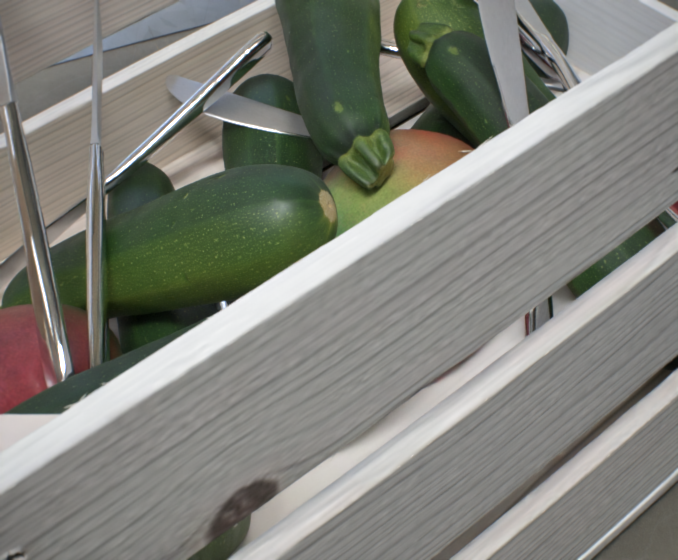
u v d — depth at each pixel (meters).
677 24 0.387
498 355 0.640
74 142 0.678
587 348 0.445
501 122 0.615
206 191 0.531
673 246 0.457
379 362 0.354
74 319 0.551
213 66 0.718
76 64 0.829
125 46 0.842
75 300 0.587
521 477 0.466
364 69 0.598
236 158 0.676
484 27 0.592
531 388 0.431
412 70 0.674
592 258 0.411
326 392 0.344
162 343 0.508
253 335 0.308
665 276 0.460
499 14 0.593
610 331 0.451
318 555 0.390
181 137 0.731
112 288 0.567
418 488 0.413
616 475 0.536
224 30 0.709
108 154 0.699
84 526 0.302
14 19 0.608
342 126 0.577
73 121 0.669
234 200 0.521
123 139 0.701
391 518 0.411
